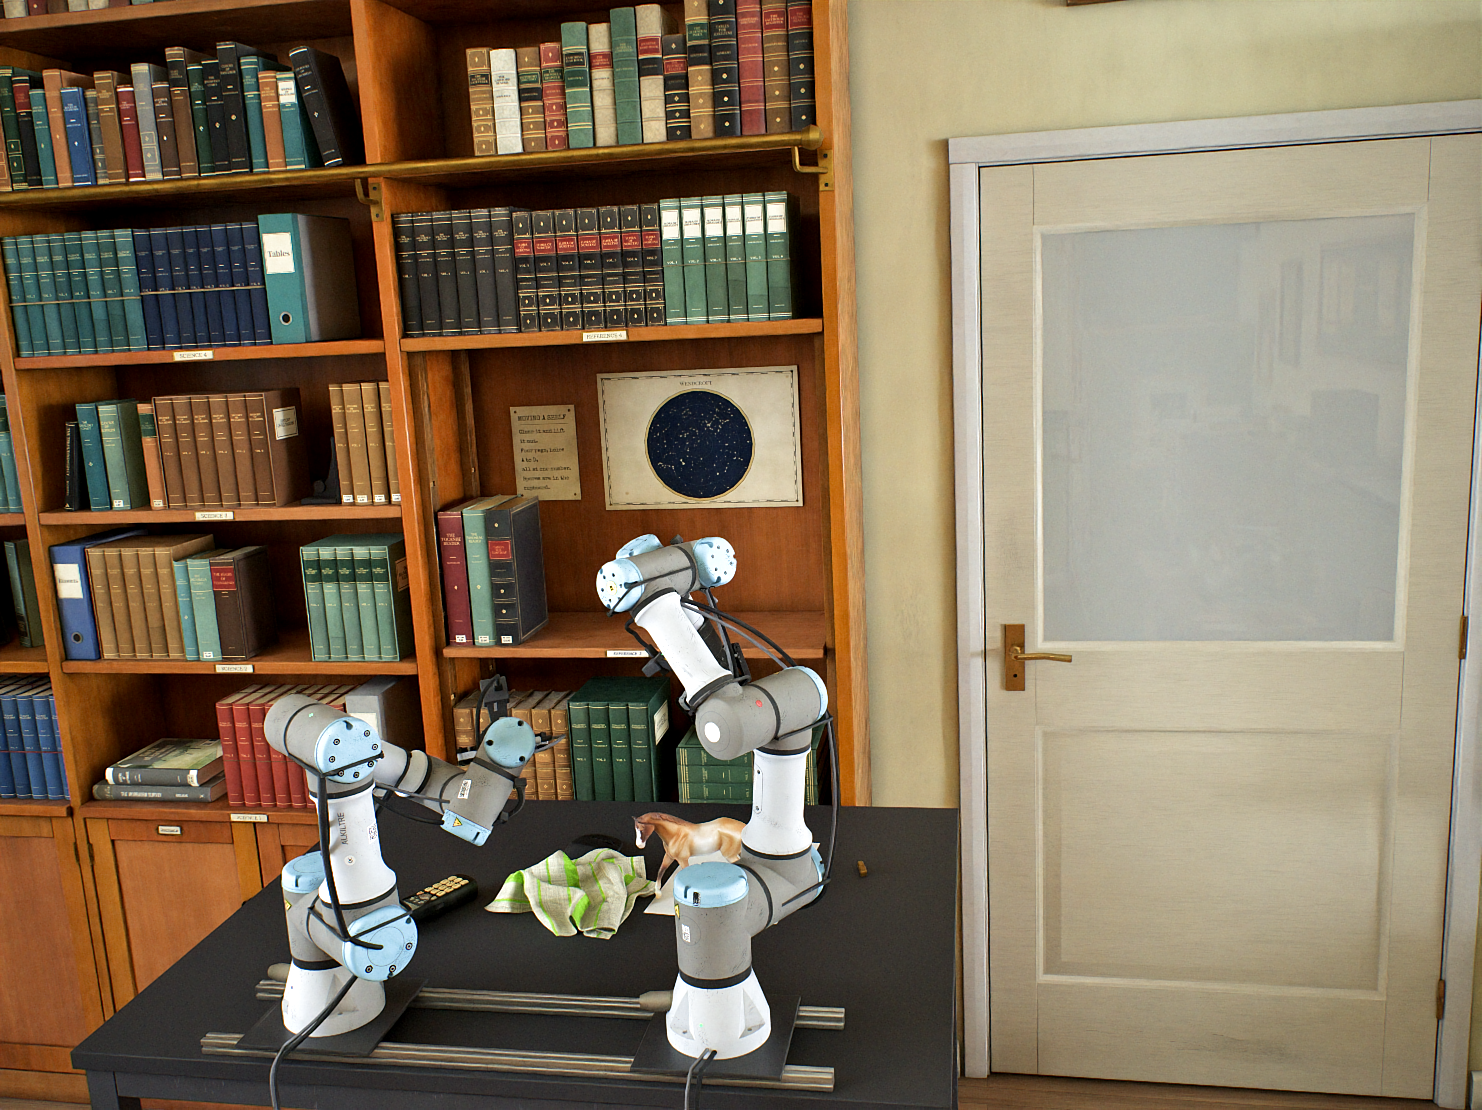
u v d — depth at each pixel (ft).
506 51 7.964
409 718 9.539
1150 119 8.396
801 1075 5.014
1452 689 8.765
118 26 8.514
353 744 4.938
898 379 9.033
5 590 10.643
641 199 9.024
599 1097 5.145
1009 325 8.827
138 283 8.764
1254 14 8.161
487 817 5.398
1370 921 9.213
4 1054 10.243
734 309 8.030
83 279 8.816
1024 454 8.982
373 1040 5.370
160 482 9.028
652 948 6.196
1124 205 8.537
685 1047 5.149
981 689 9.338
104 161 8.640
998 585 9.200
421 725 9.741
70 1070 10.151
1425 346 8.368
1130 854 9.429
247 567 9.236
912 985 5.746
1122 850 9.434
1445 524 8.562
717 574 5.387
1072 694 9.259
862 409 9.122
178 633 9.274
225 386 9.904
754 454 9.225
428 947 6.320
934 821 7.505
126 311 8.803
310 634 9.049
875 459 9.176
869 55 8.639
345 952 5.043
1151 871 9.425
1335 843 9.134
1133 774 9.305
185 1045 5.568
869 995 5.682
